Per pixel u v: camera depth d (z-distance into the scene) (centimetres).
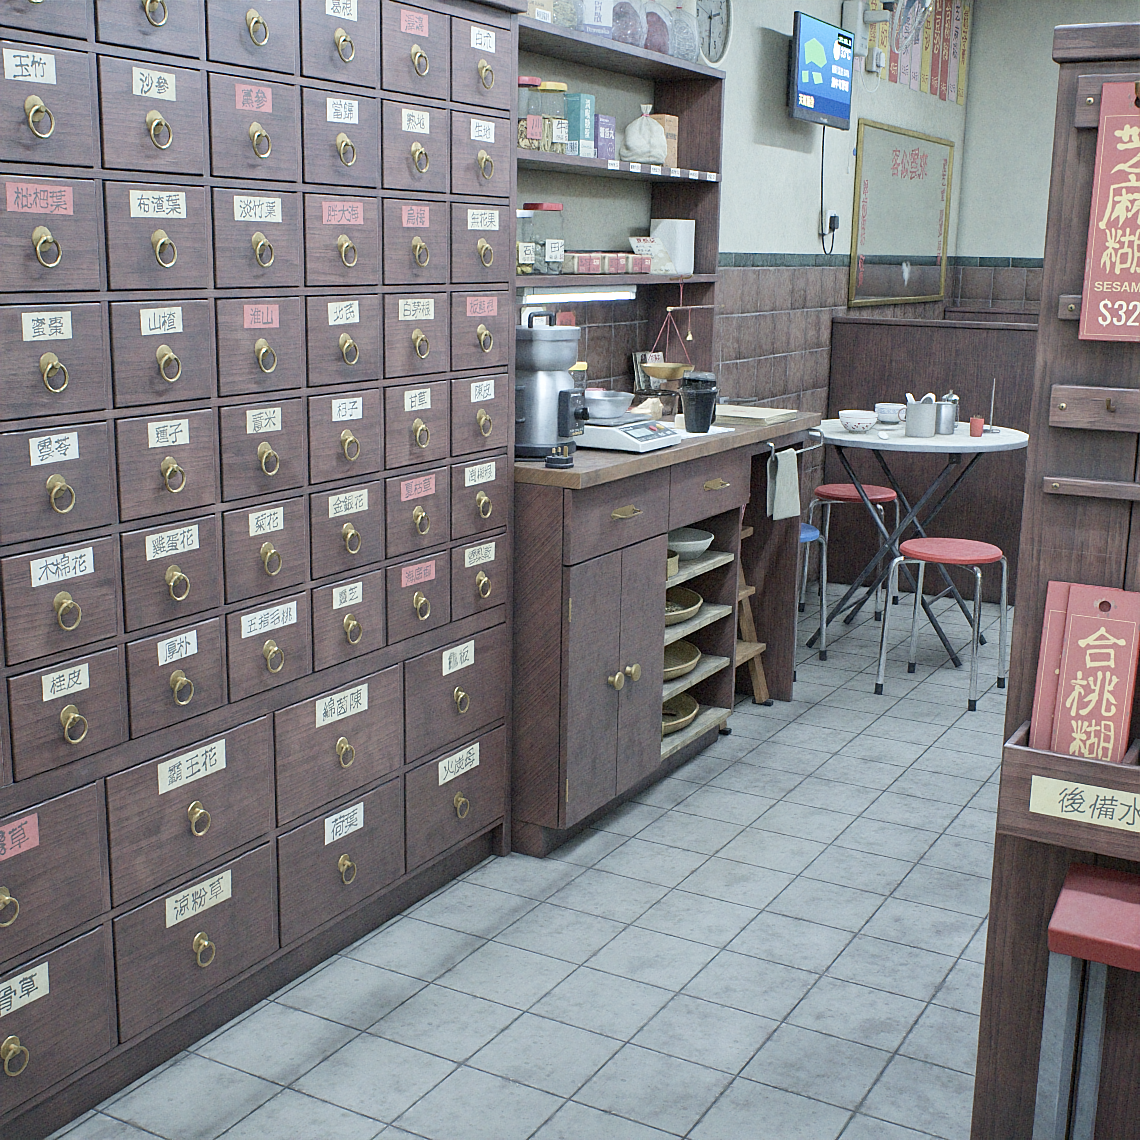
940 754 397.2
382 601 273.9
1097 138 126.6
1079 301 130.3
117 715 218.5
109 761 218.6
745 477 384.3
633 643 337.9
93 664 213.2
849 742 405.7
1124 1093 142.7
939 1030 255.8
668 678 372.8
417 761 290.3
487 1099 232.6
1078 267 131.3
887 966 278.4
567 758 316.4
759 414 395.8
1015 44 694.8
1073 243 131.2
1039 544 137.3
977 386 559.3
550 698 315.3
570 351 315.5
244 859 247.7
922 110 650.8
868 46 580.3
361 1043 248.3
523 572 312.9
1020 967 145.5
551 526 307.5
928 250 679.6
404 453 273.6
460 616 297.1
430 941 285.1
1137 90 122.0
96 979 221.2
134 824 224.2
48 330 198.9
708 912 299.8
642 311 439.1
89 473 208.2
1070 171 130.2
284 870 257.4
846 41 523.9
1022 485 557.7
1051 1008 133.5
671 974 273.8
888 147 612.9
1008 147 704.5
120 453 212.8
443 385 282.0
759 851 330.8
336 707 264.8
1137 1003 140.5
